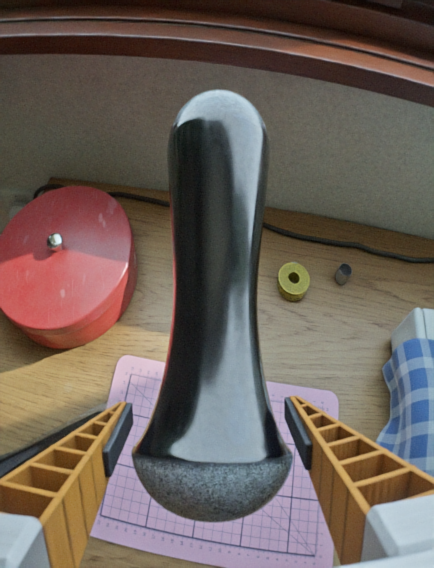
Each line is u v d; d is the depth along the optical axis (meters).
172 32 0.335
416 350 0.350
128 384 0.400
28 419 0.376
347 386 0.408
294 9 0.339
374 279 0.478
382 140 0.410
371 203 0.494
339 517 0.071
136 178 0.535
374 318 0.450
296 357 0.424
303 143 0.438
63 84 0.418
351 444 0.088
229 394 0.111
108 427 0.102
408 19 0.321
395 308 0.458
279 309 0.453
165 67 0.386
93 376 0.404
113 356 0.417
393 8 0.332
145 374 0.406
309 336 0.437
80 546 0.072
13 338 0.420
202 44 0.329
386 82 0.324
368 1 0.334
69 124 0.468
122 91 0.418
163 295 0.457
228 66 0.374
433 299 0.466
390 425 0.379
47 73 0.406
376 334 0.440
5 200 0.608
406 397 0.344
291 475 0.359
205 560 0.318
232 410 0.109
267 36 0.336
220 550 0.323
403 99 0.334
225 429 0.105
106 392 0.396
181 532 0.330
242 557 0.320
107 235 0.426
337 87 0.370
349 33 0.344
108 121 0.457
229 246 0.130
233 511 0.100
